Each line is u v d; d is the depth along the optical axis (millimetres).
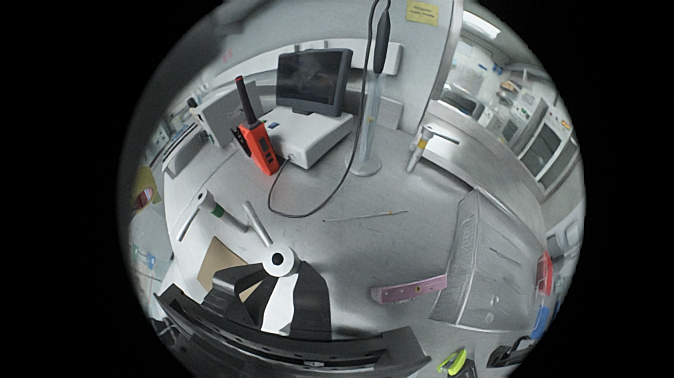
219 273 55
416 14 95
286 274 87
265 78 452
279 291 168
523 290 129
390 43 182
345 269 194
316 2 111
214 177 267
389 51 201
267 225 219
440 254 209
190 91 561
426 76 237
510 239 213
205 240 185
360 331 146
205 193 113
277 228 218
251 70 381
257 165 265
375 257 206
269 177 272
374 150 331
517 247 202
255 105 338
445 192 280
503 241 218
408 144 359
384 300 127
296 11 143
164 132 371
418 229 232
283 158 303
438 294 171
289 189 259
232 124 303
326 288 68
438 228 235
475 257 138
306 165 267
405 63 235
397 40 188
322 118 297
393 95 329
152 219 399
